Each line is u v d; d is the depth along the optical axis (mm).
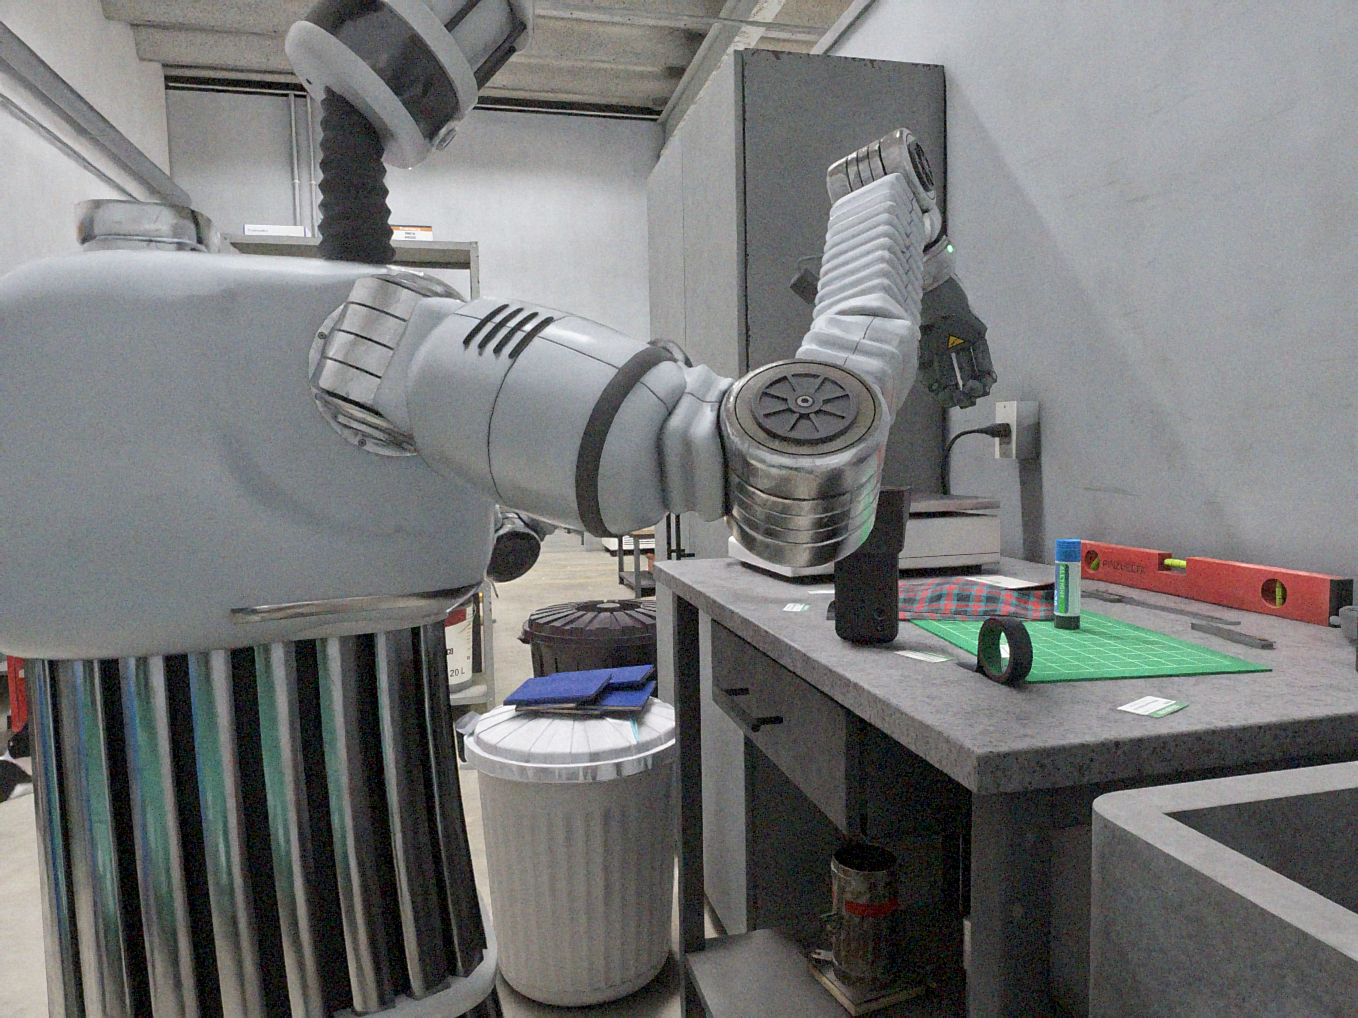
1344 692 702
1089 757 600
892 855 1502
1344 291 958
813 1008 1438
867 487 487
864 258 609
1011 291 1535
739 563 1550
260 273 645
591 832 1672
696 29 7746
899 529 877
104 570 603
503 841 1719
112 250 634
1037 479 1485
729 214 1673
